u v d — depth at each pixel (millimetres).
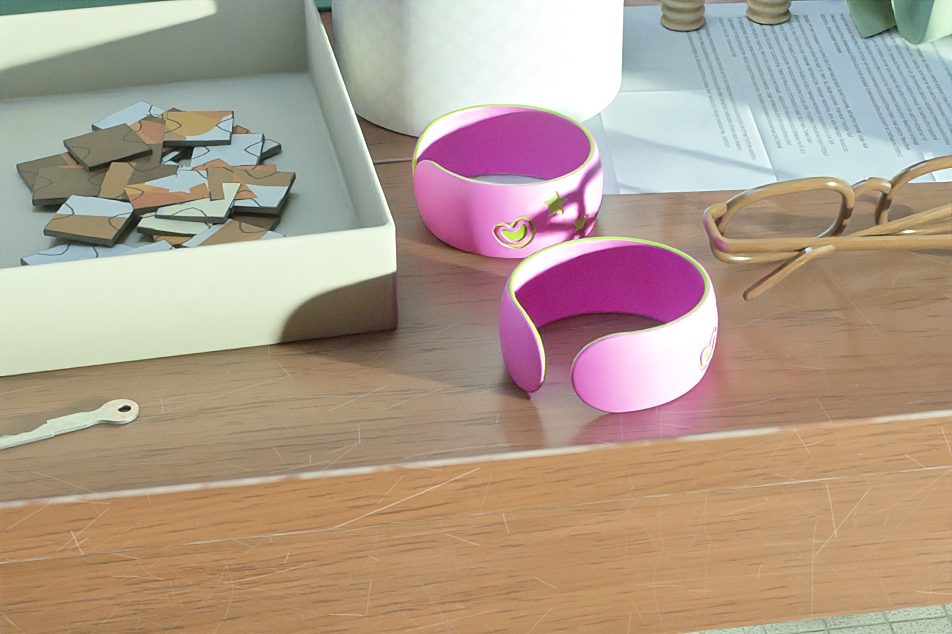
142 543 712
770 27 998
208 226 827
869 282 808
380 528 802
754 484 739
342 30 915
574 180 815
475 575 821
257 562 801
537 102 899
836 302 796
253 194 842
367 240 760
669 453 726
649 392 732
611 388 728
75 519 703
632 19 1006
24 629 800
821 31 994
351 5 900
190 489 704
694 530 826
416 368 761
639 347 722
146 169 859
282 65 949
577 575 828
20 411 740
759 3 997
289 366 762
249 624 816
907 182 806
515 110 863
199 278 753
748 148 898
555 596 832
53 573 789
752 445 730
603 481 728
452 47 881
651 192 866
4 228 838
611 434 726
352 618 822
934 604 865
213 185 847
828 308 792
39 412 739
